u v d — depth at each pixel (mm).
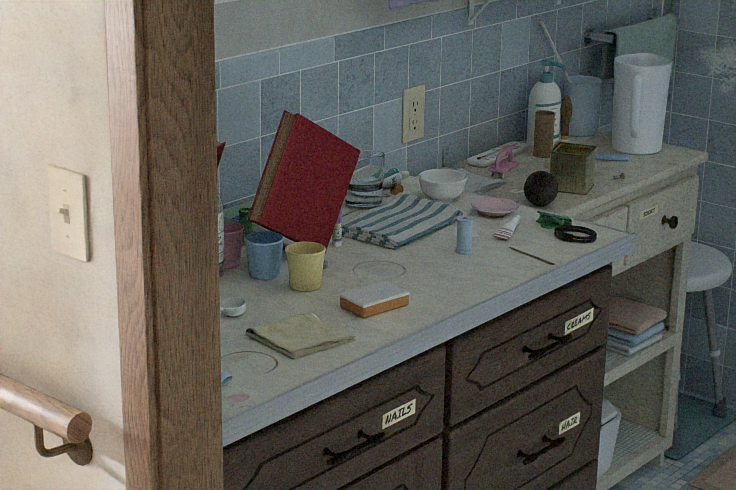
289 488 2137
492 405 2527
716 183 3877
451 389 2403
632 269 3599
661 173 3259
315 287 2423
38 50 1829
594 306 2699
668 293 3550
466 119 3304
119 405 1901
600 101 3725
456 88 3248
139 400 1847
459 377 2405
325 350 2198
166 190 1764
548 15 3458
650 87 3320
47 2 1794
